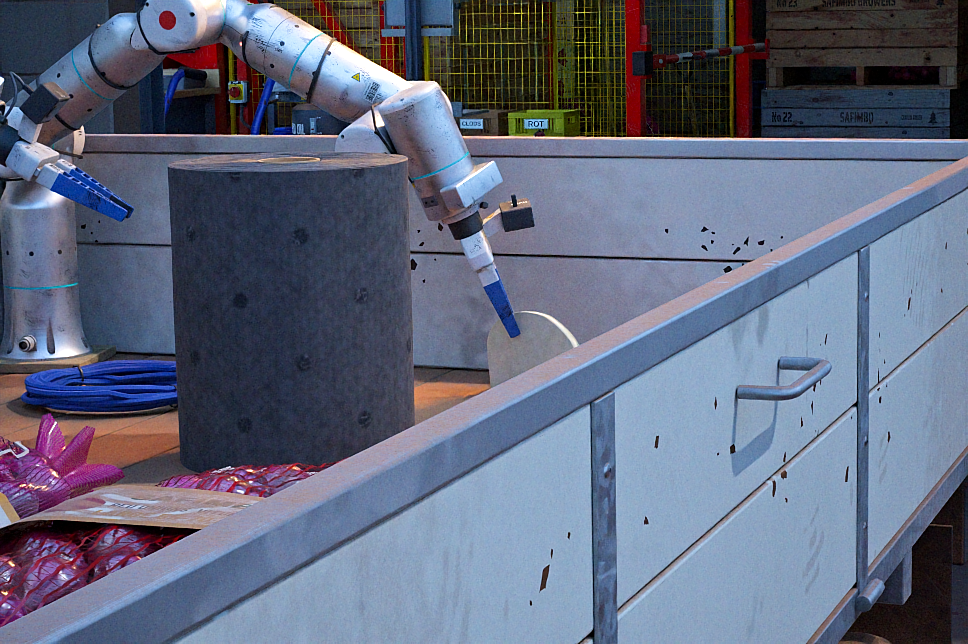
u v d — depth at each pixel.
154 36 3.392
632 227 3.419
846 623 2.202
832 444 2.121
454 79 11.976
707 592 1.718
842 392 2.154
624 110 20.509
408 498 1.149
